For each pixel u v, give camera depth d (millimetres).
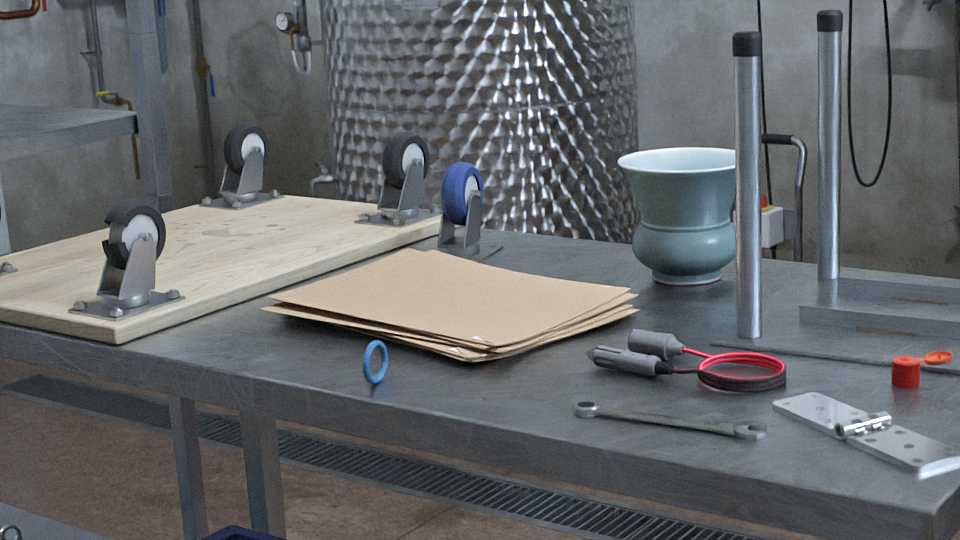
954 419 1181
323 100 4993
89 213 4947
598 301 1515
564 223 3554
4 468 3398
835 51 1544
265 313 1607
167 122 5192
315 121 5037
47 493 3234
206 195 5385
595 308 1501
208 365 1431
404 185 1933
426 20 3406
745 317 1404
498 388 1318
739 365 1346
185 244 1874
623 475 1161
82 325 1538
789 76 3972
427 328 1443
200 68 5157
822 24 1539
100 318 1541
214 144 5359
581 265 1745
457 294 1567
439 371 1375
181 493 2305
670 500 1140
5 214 4404
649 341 1370
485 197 3491
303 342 1491
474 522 2971
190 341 1515
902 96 3798
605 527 2917
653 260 1616
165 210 2188
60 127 2073
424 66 3436
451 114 3449
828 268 1602
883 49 3799
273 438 2258
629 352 1342
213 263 1762
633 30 3697
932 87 3746
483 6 3381
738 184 1377
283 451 3426
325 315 1532
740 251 1391
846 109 3898
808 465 1104
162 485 3249
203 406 3765
